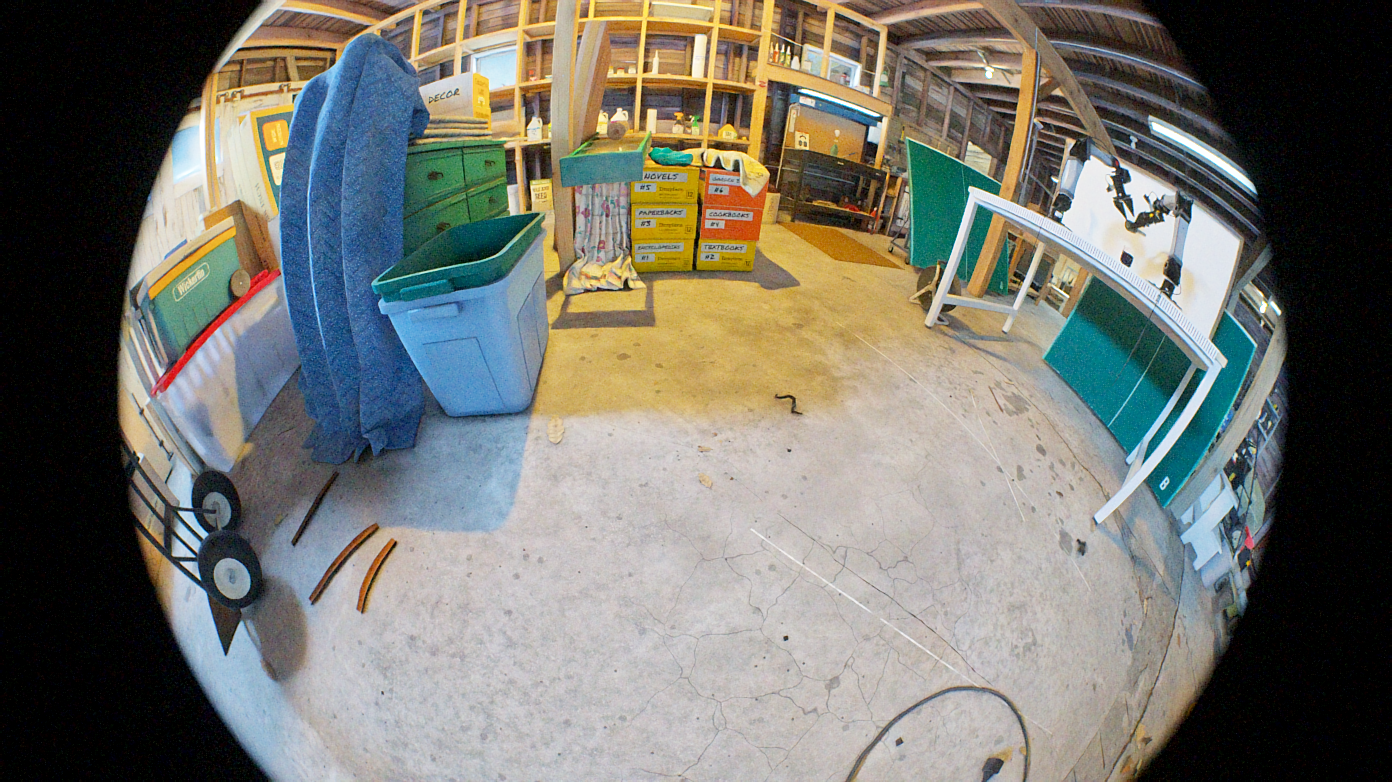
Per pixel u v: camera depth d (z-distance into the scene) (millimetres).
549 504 699
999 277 2554
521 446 816
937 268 1618
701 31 2256
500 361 769
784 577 617
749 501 762
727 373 1137
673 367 1138
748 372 1152
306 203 412
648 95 2866
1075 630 353
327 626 280
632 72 2338
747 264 1907
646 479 787
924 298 1807
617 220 1638
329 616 301
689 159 1485
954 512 735
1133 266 706
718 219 1691
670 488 774
